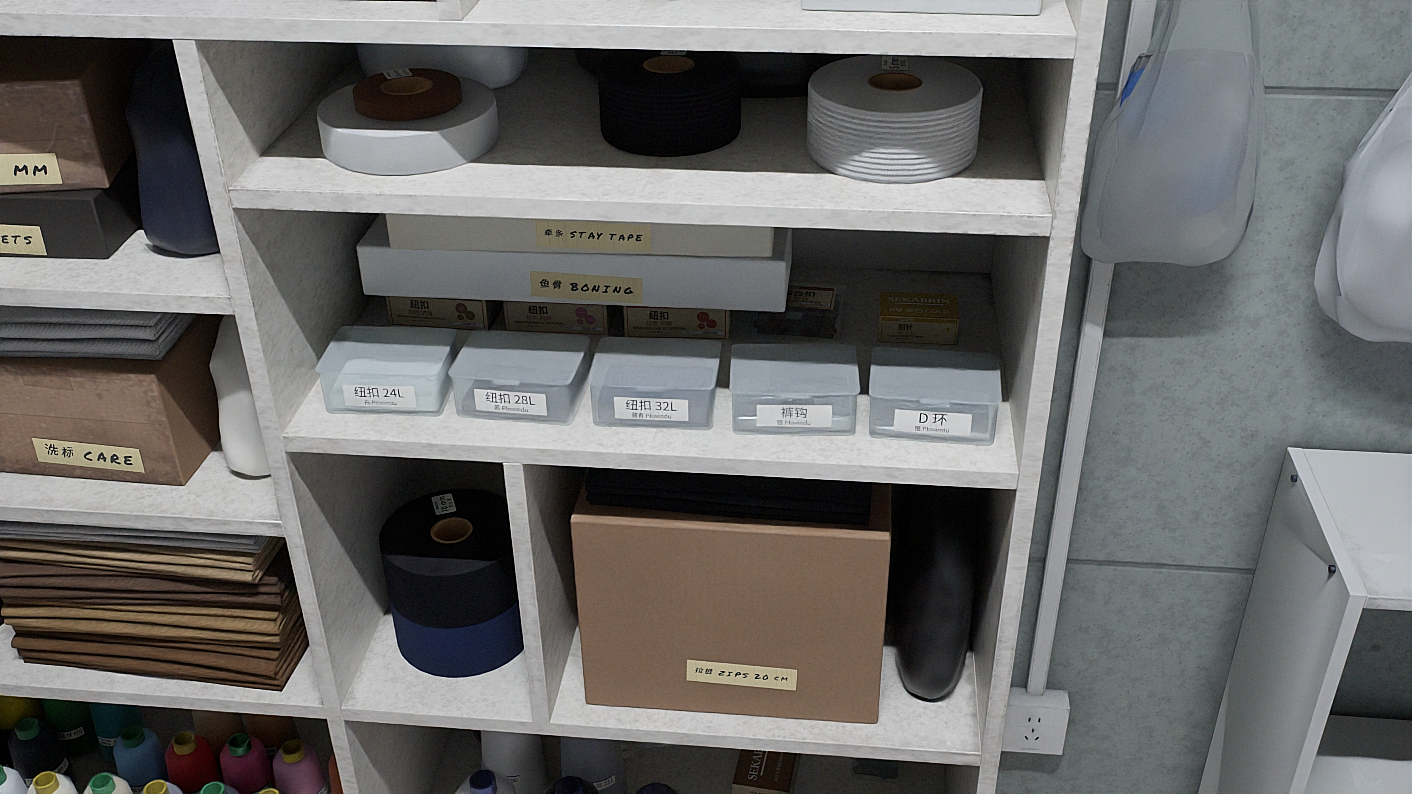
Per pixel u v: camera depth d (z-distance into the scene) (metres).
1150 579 1.721
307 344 1.294
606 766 1.679
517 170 1.135
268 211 1.194
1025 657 1.812
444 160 1.133
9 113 1.169
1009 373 1.281
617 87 1.136
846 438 1.226
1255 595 1.684
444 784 1.769
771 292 1.323
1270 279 1.486
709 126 1.148
